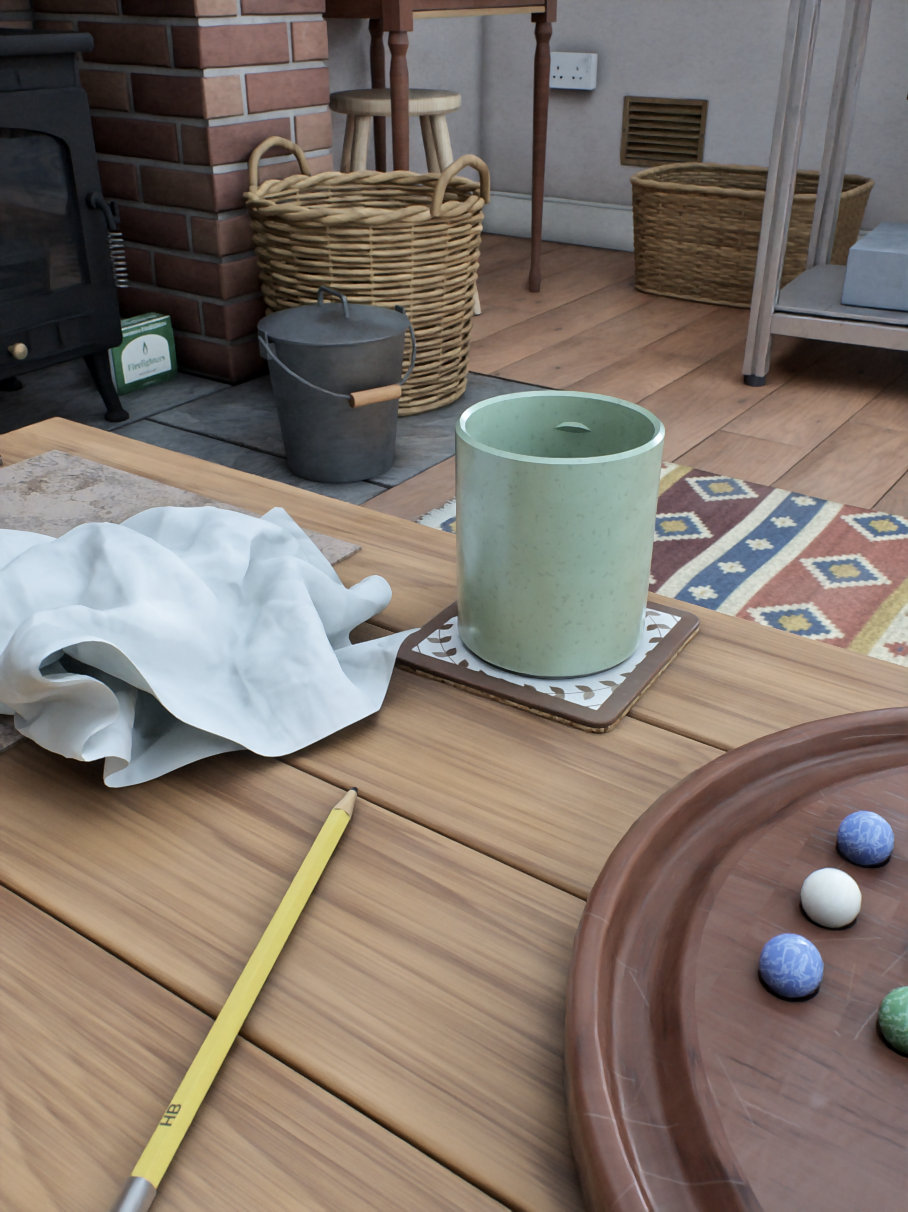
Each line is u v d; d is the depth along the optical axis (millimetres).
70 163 1753
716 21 2871
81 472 652
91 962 330
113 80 2055
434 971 326
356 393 1662
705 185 2941
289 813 388
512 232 3418
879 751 392
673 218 2671
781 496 1697
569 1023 279
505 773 407
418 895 353
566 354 2359
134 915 346
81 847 373
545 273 3000
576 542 420
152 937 338
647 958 310
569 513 414
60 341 1819
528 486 411
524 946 335
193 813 388
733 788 369
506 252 3231
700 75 2944
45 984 323
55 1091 292
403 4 2132
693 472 1780
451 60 3162
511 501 417
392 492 1727
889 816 352
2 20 2062
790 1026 282
